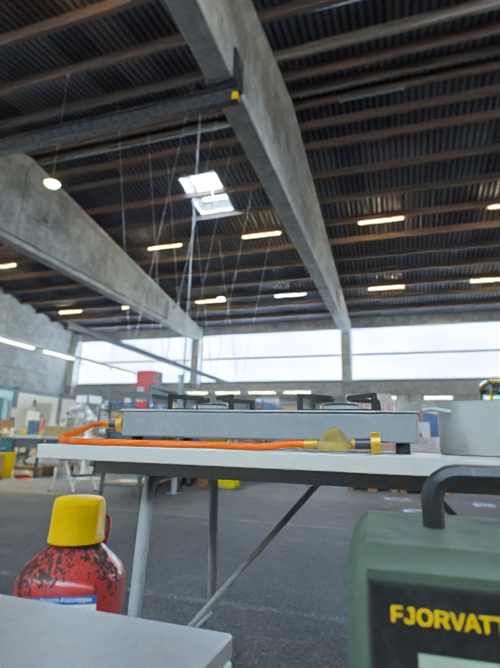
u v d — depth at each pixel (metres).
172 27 9.568
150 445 0.911
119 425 1.133
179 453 0.828
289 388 24.452
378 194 14.962
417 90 11.636
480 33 9.650
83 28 9.527
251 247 18.914
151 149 14.229
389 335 23.580
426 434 11.623
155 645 0.536
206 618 1.182
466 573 0.294
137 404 12.121
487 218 16.007
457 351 22.279
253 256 19.519
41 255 14.884
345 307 22.457
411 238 17.424
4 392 16.813
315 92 11.553
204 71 7.229
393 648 0.289
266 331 25.691
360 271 19.668
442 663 0.280
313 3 8.758
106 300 24.770
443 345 22.625
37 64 10.617
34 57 10.346
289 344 25.195
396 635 0.291
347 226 17.050
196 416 1.040
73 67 10.538
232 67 7.804
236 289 22.363
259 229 17.541
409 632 0.289
